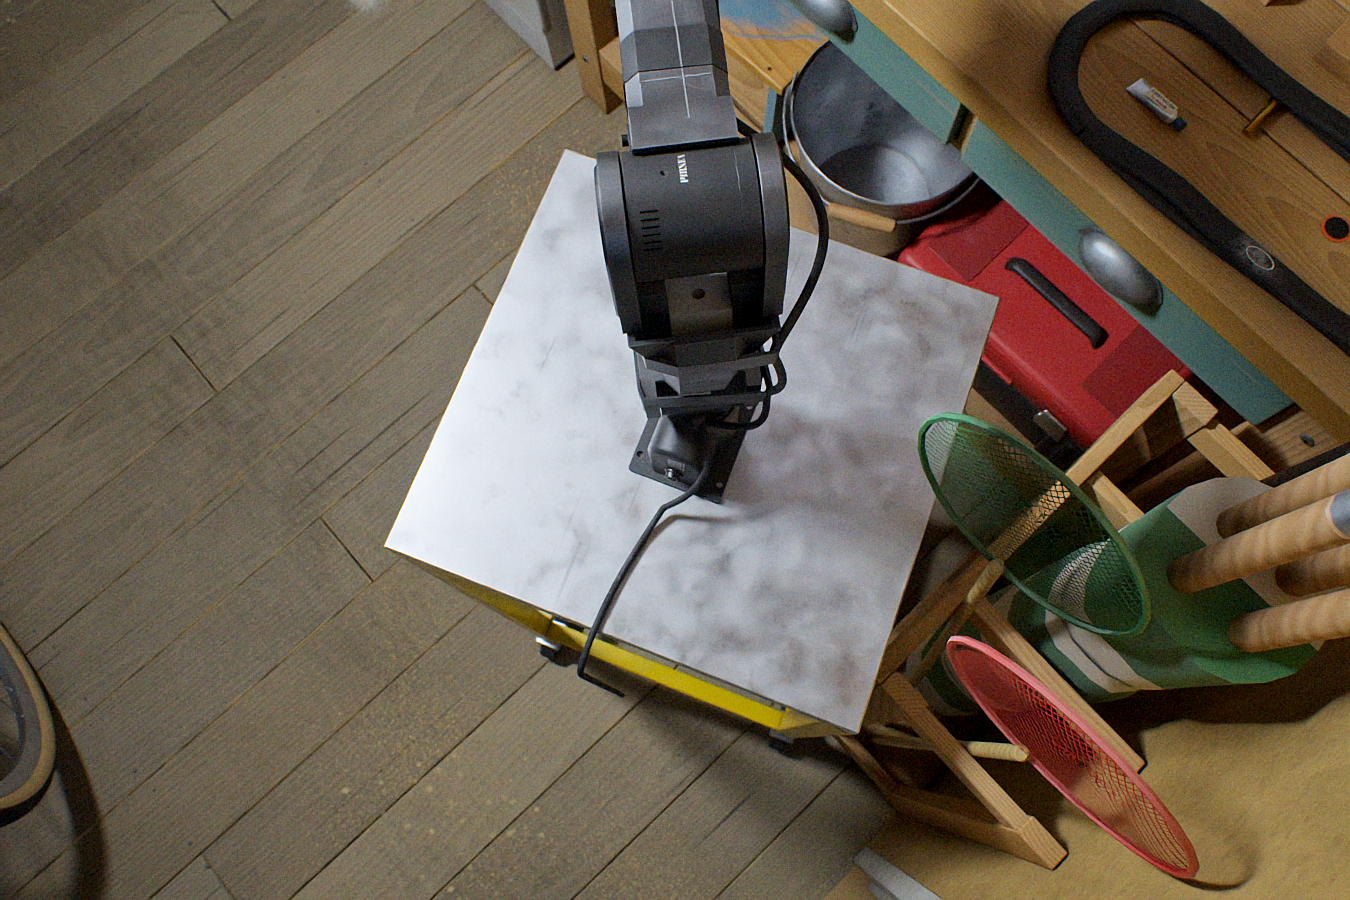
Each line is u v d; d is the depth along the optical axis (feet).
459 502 2.912
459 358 6.136
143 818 5.508
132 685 5.685
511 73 6.621
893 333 3.018
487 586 2.851
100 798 5.539
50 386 6.136
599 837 5.444
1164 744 3.063
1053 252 4.938
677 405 2.447
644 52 1.649
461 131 6.520
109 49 6.716
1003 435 2.173
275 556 5.857
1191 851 1.981
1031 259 4.931
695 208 1.561
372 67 6.650
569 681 5.651
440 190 6.418
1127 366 4.780
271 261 6.316
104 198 6.446
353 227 6.365
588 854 5.424
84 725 5.635
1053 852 2.936
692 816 5.463
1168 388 3.278
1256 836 2.162
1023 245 4.950
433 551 2.878
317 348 6.168
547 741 5.572
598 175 1.566
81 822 5.509
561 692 5.637
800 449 2.934
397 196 6.413
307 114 6.571
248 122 6.564
